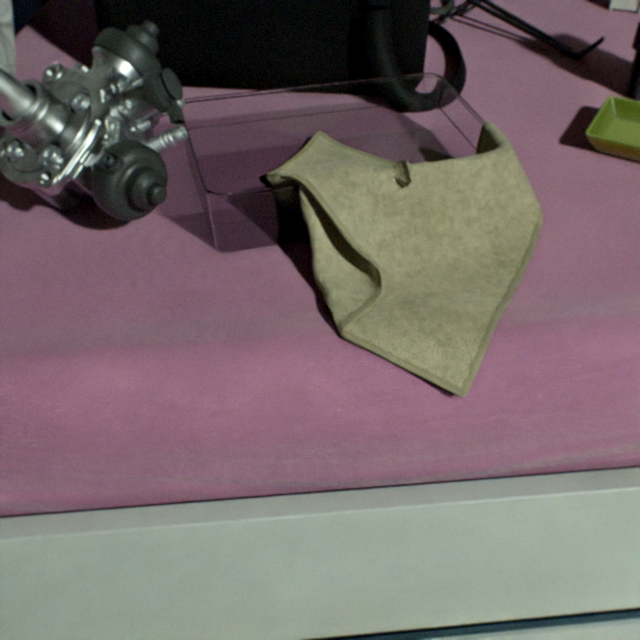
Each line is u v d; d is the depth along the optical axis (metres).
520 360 0.497
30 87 0.568
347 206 0.539
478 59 0.845
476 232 0.584
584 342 0.503
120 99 0.573
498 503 0.527
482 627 0.665
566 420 0.514
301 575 0.557
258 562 0.541
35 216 0.608
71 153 0.557
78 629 0.572
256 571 0.548
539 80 0.807
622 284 0.553
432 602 0.600
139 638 0.589
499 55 0.853
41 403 0.473
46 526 0.504
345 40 0.740
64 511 0.525
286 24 0.731
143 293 0.539
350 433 0.501
